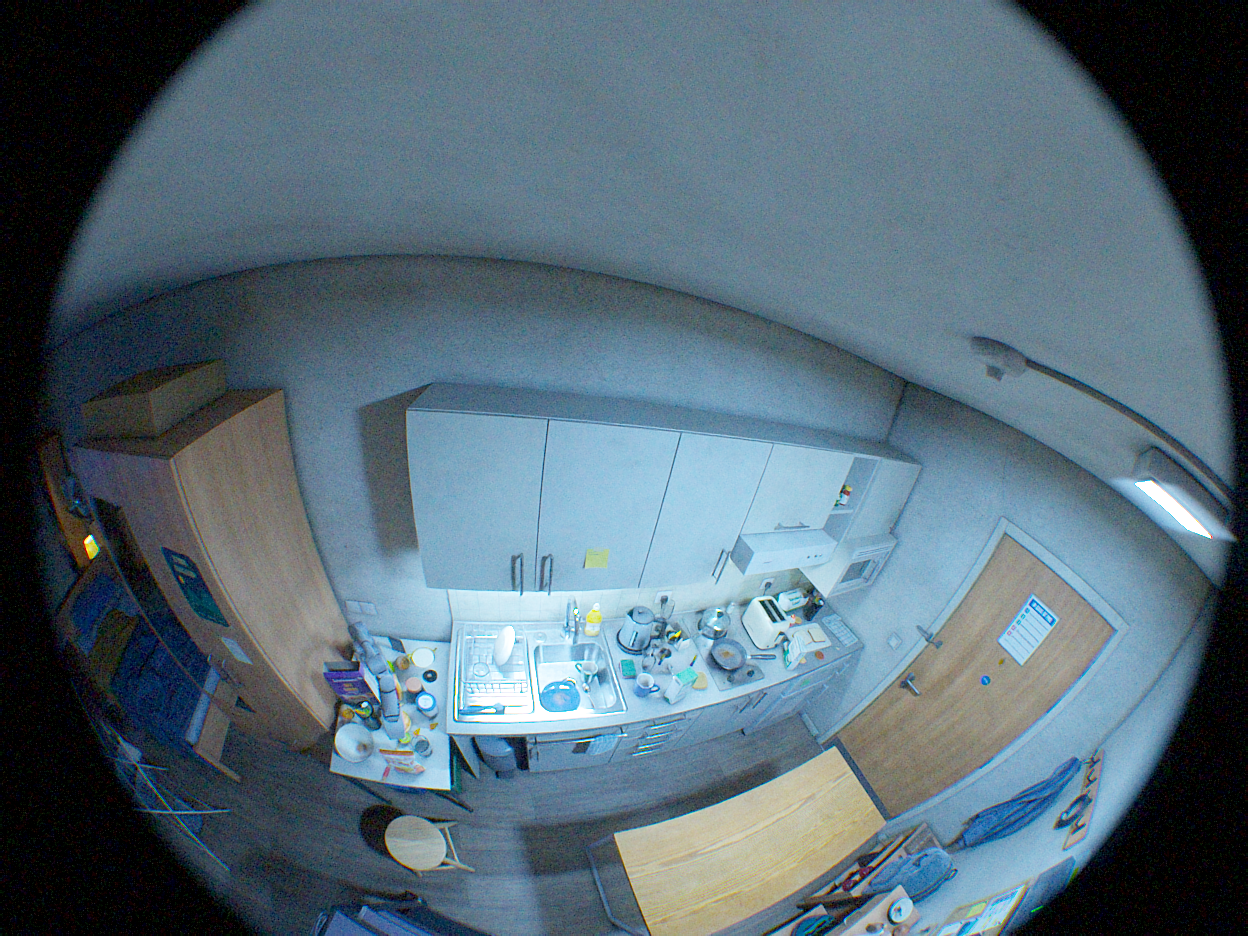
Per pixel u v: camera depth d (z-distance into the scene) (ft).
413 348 3.119
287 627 2.530
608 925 2.106
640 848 2.172
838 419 5.226
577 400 3.626
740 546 4.143
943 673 3.842
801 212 0.741
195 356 1.888
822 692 6.047
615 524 3.568
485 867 2.774
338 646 3.762
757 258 1.402
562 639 5.110
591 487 3.294
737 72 0.269
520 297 3.239
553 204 1.147
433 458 2.726
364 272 2.567
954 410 4.404
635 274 2.978
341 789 2.951
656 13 0.169
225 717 2.114
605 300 3.498
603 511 3.454
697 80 0.313
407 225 1.461
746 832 2.357
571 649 5.144
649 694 4.456
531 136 0.570
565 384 3.802
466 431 2.718
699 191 0.810
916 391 5.185
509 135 0.559
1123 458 0.618
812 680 5.589
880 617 5.534
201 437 1.367
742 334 4.100
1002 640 2.936
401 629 4.685
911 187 0.381
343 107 0.268
